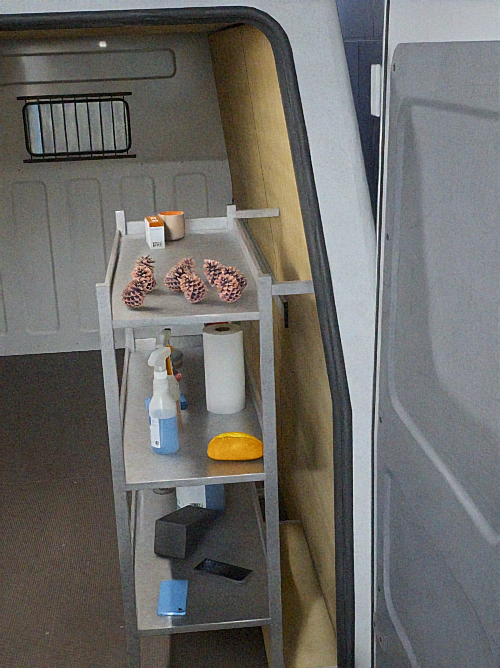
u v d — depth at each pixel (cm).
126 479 223.2
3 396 515.9
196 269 254.3
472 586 136.7
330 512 260.8
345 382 208.8
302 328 294.3
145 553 268.0
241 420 255.5
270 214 307.3
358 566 221.4
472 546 135.4
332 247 205.7
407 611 180.6
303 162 202.4
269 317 212.5
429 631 165.7
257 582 251.4
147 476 224.3
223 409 259.9
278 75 207.3
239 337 256.2
